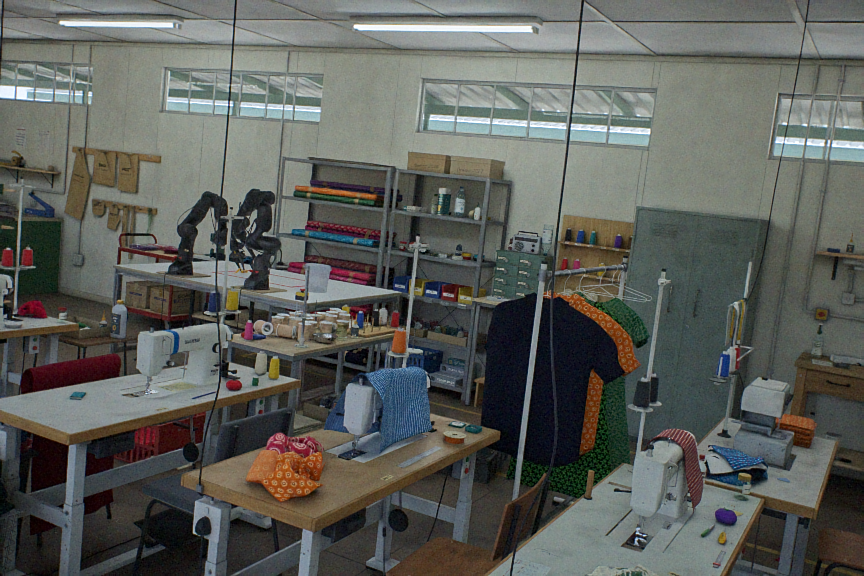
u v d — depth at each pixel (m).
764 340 6.465
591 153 7.043
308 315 5.274
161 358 3.690
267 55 8.617
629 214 6.915
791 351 6.377
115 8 7.384
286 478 2.651
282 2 6.283
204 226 9.137
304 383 7.203
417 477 3.079
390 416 3.267
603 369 3.610
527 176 7.325
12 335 4.621
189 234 6.430
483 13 5.880
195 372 3.946
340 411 3.261
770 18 5.128
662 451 2.737
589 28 5.992
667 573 2.439
